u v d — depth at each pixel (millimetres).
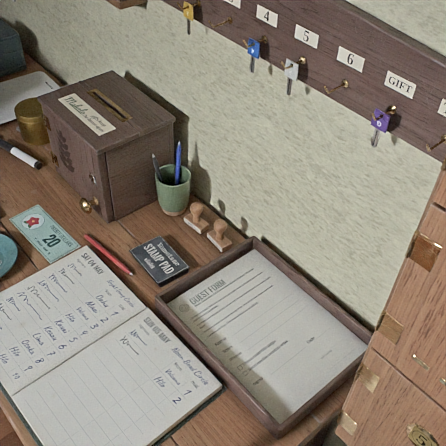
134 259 1028
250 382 846
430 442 543
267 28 766
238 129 960
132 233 1076
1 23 1457
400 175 725
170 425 788
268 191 974
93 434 774
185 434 795
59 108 1037
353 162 781
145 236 1072
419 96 626
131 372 845
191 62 979
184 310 937
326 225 891
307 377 856
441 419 516
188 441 788
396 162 720
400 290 480
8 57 1440
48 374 837
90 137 977
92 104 1051
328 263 933
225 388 847
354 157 775
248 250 1045
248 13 782
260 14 764
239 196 1057
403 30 626
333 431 1190
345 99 714
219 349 885
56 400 808
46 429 777
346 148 779
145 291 976
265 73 840
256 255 1033
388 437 601
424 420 537
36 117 1209
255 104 893
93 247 1046
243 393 812
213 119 1007
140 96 1078
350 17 651
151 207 1130
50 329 899
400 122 663
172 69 1038
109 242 1057
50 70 1522
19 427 793
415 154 691
